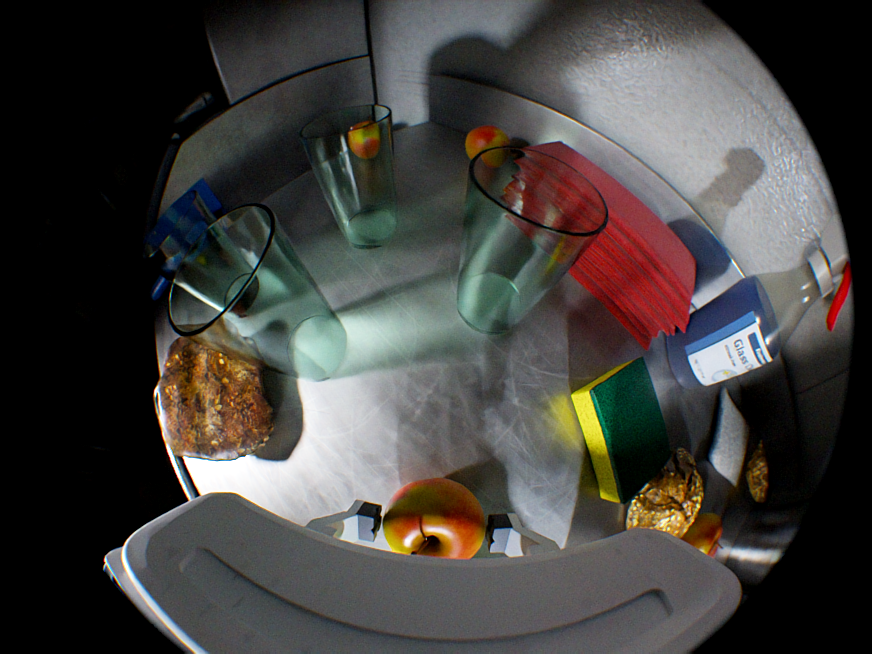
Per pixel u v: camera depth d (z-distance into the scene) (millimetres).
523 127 256
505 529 84
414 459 149
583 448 151
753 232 90
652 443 121
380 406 163
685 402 161
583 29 88
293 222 235
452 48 214
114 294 712
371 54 293
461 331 188
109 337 642
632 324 192
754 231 88
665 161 154
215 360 131
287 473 137
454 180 266
